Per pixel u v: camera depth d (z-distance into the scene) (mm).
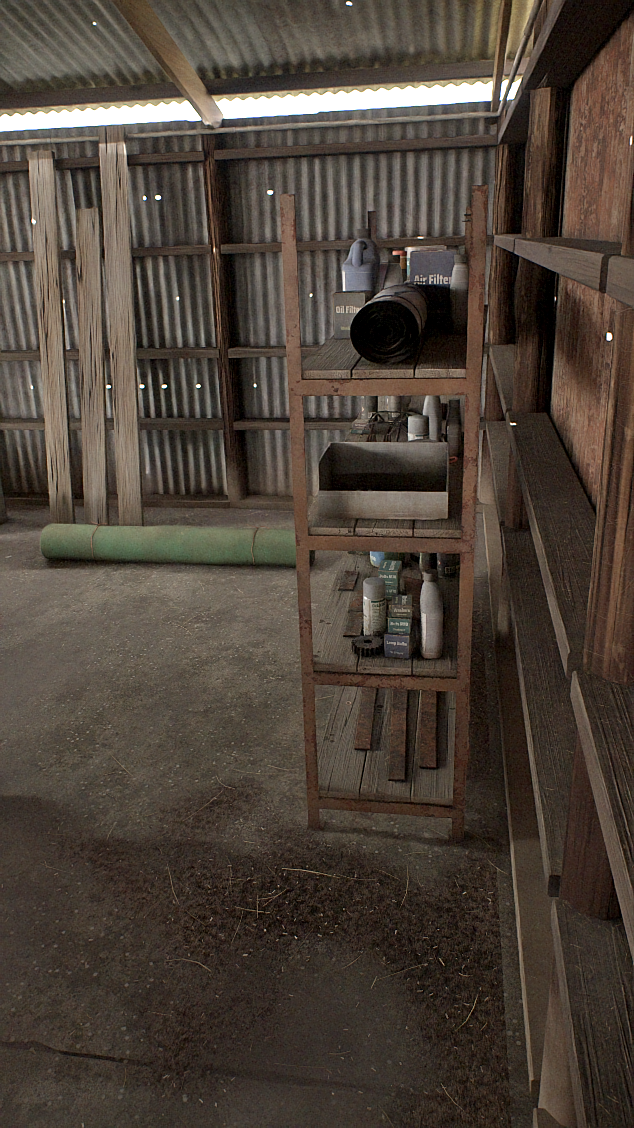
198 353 5189
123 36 4124
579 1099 1130
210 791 2718
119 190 4812
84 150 5017
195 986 2012
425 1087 1755
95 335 5086
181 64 4114
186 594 4234
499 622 3462
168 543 4529
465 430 2014
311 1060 1822
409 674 2289
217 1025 1910
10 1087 1788
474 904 2222
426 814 2441
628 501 1160
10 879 2375
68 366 5528
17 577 4533
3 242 5297
